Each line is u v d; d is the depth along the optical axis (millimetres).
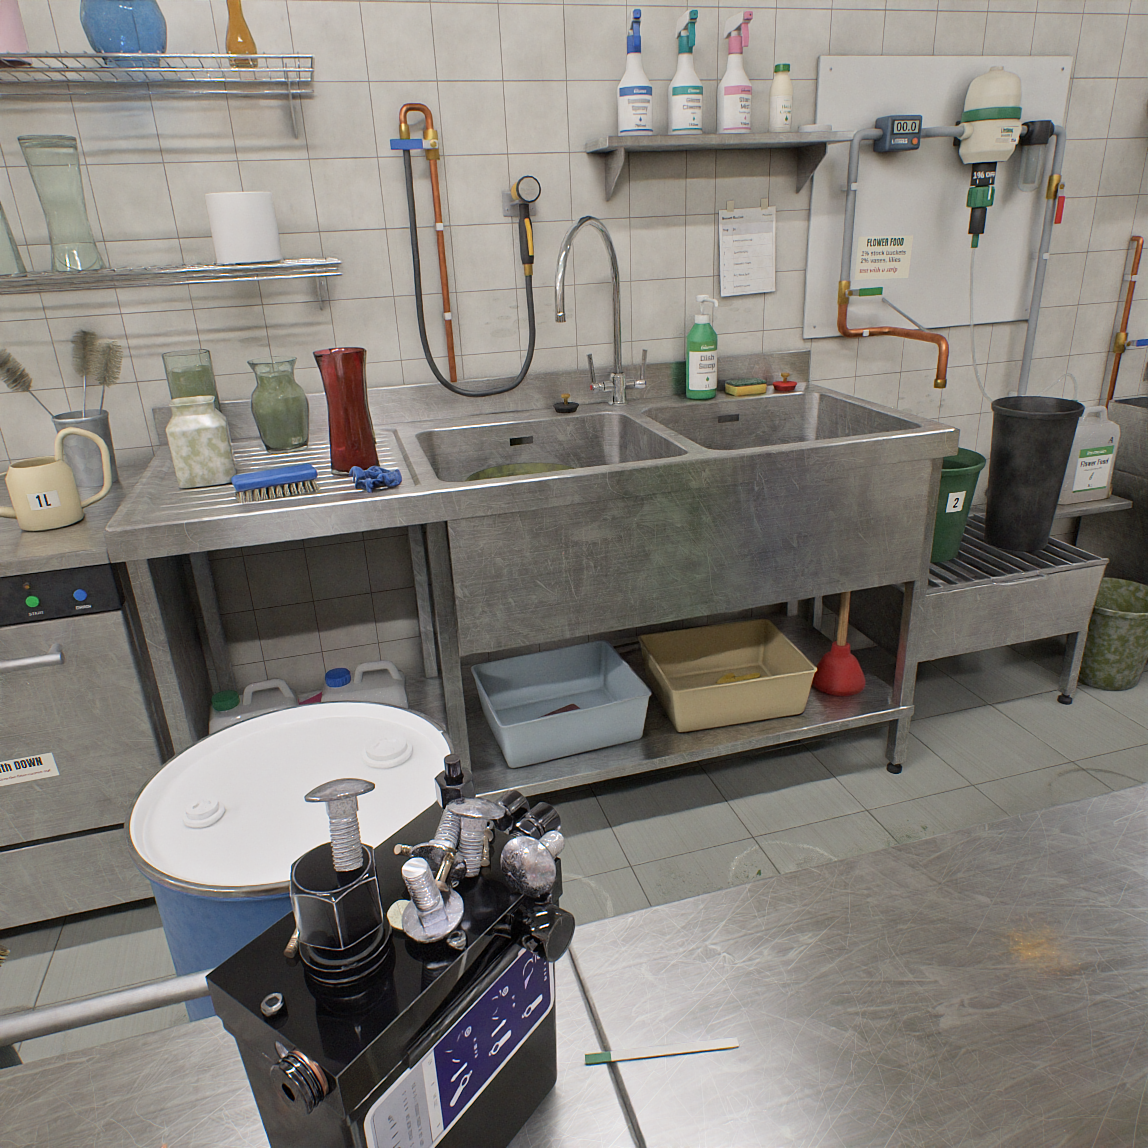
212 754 1190
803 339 2391
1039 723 2398
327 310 2027
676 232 2189
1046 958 578
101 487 1857
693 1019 546
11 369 1764
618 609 1793
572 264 2145
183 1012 1624
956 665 2718
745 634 2332
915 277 2405
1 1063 606
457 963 392
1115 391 2757
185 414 1655
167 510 1567
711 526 1784
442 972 385
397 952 397
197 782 1124
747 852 1965
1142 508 2614
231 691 1814
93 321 1903
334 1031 359
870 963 580
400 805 1056
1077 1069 504
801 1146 469
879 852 679
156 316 1934
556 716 1923
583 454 2191
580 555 1724
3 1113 506
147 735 1640
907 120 2162
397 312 2072
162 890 982
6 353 1879
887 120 2157
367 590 2301
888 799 2119
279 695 1845
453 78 1928
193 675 2063
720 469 1733
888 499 1883
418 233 2022
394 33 1867
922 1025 535
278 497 1615
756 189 2206
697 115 1993
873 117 2211
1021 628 2309
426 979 382
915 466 1871
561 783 1927
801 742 2364
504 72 1952
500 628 1733
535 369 2214
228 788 1108
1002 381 2624
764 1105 491
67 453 1836
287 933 410
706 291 2265
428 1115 399
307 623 2287
